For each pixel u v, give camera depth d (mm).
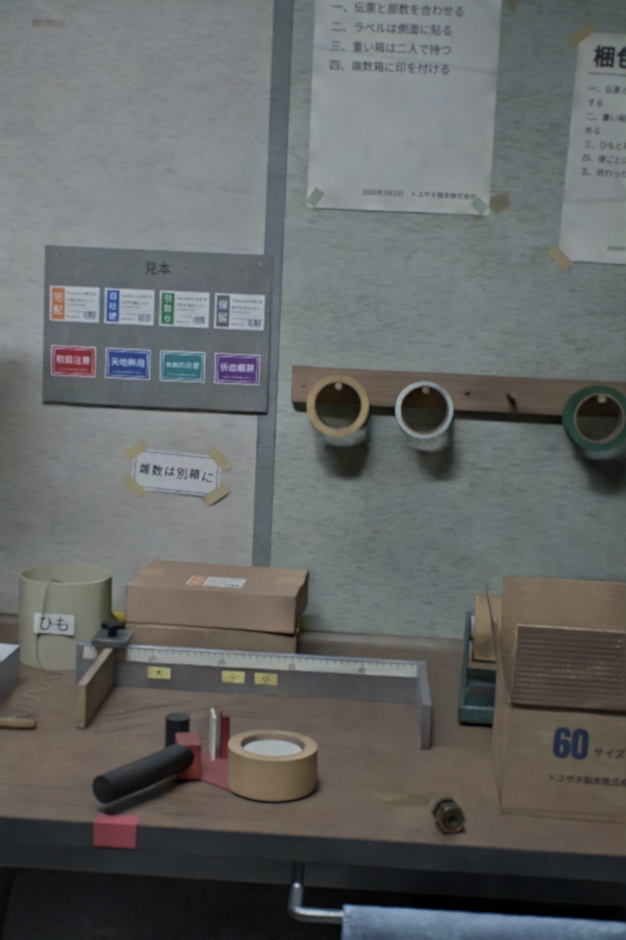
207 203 2132
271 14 2087
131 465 2198
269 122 2109
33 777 1506
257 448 2182
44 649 1924
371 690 1843
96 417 2190
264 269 2134
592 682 1420
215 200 2131
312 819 1422
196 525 2207
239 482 2193
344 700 1842
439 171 2105
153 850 1390
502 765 1471
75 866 1448
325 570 2207
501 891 1428
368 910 1341
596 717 1436
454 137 2096
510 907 2273
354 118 2100
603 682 1418
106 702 1786
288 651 1967
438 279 2131
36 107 2125
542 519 2177
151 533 2213
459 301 2135
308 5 2082
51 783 1490
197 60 2102
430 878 1430
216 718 1740
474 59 2078
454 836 1394
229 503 2199
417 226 2121
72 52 2110
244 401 2166
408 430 2090
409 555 2196
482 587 2198
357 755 1625
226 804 1453
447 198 2110
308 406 2095
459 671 1914
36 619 1916
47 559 2228
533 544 2184
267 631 1960
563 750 1444
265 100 2106
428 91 2088
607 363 2137
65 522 2217
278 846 1383
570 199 2100
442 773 1577
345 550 2200
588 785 1447
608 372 2139
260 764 1455
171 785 1500
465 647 1830
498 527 2183
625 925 1333
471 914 1341
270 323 2152
